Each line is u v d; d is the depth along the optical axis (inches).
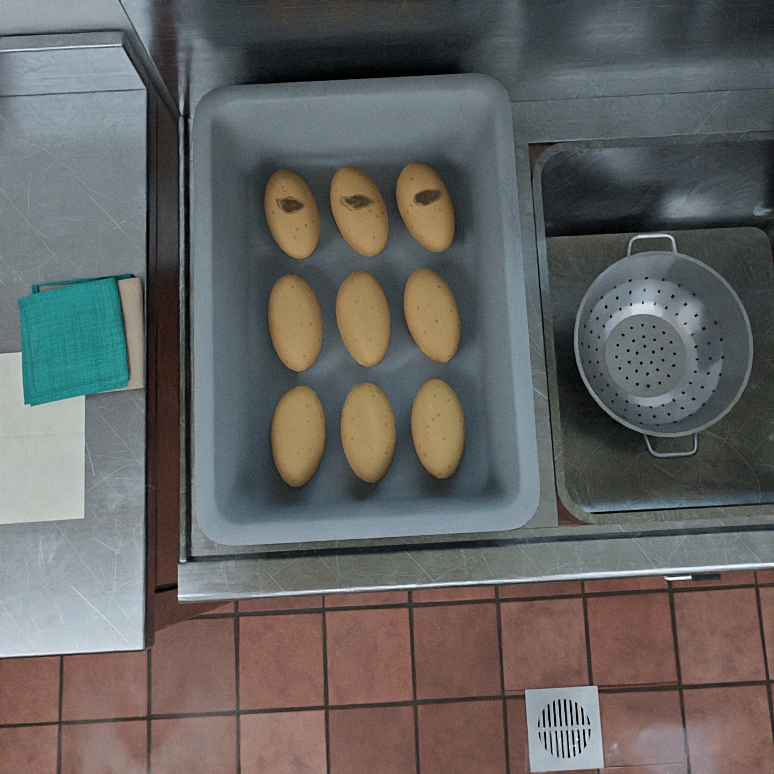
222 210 38.80
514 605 73.65
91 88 43.03
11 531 39.48
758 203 52.17
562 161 44.57
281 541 34.92
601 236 55.40
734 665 72.73
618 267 50.66
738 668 72.69
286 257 42.17
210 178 37.77
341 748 71.62
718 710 72.12
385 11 35.63
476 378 41.02
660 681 72.53
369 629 73.31
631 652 72.95
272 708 72.30
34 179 42.54
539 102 43.73
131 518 39.58
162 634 73.28
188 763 71.44
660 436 48.55
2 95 43.22
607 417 53.58
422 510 36.08
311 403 38.87
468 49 38.78
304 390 39.15
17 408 40.49
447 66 40.10
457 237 42.33
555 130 43.45
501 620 73.43
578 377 54.01
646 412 51.90
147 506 39.85
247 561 39.22
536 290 41.96
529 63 40.24
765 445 53.20
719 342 51.96
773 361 54.08
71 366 40.31
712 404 50.44
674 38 38.82
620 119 43.55
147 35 36.37
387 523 35.05
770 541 39.34
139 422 40.37
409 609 73.72
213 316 36.71
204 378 36.13
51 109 43.20
